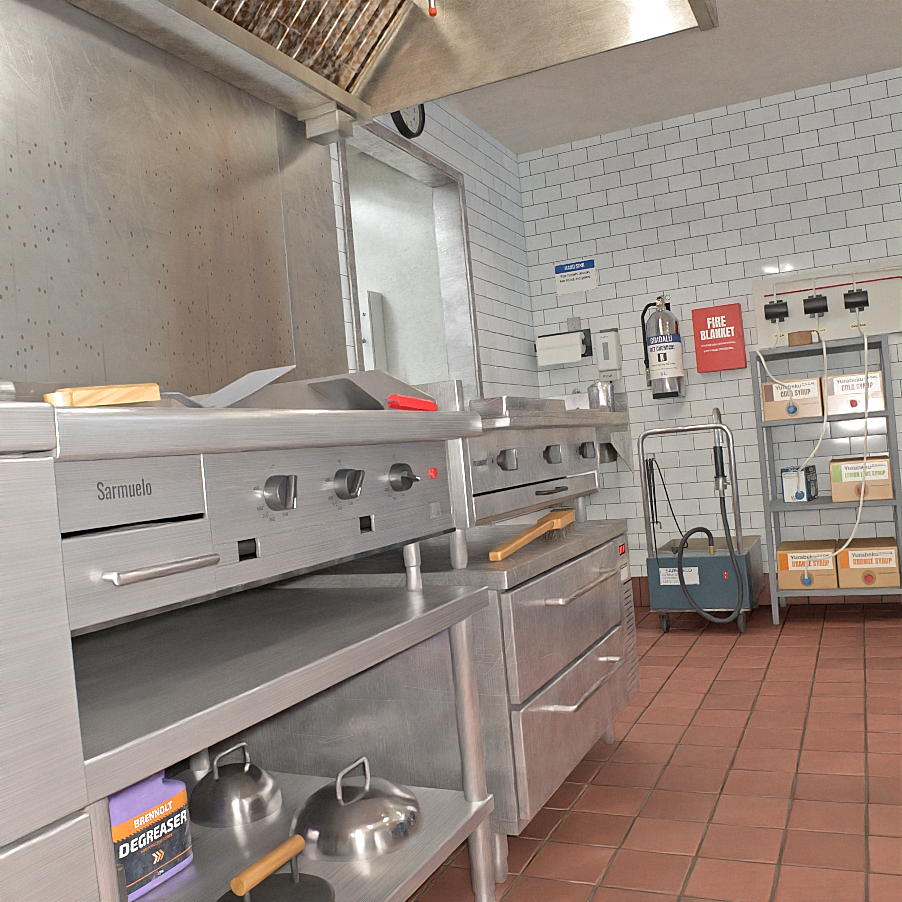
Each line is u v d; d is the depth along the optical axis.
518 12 2.517
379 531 1.339
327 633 1.242
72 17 1.885
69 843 0.683
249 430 0.966
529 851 1.776
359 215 4.907
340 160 2.861
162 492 0.933
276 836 1.444
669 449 4.194
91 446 0.764
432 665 1.655
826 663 2.948
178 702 0.924
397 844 1.355
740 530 3.471
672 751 2.274
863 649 3.083
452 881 1.678
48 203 1.796
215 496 1.009
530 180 4.454
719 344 4.000
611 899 1.553
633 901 1.538
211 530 0.998
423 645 1.662
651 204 4.189
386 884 1.245
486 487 1.701
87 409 0.769
